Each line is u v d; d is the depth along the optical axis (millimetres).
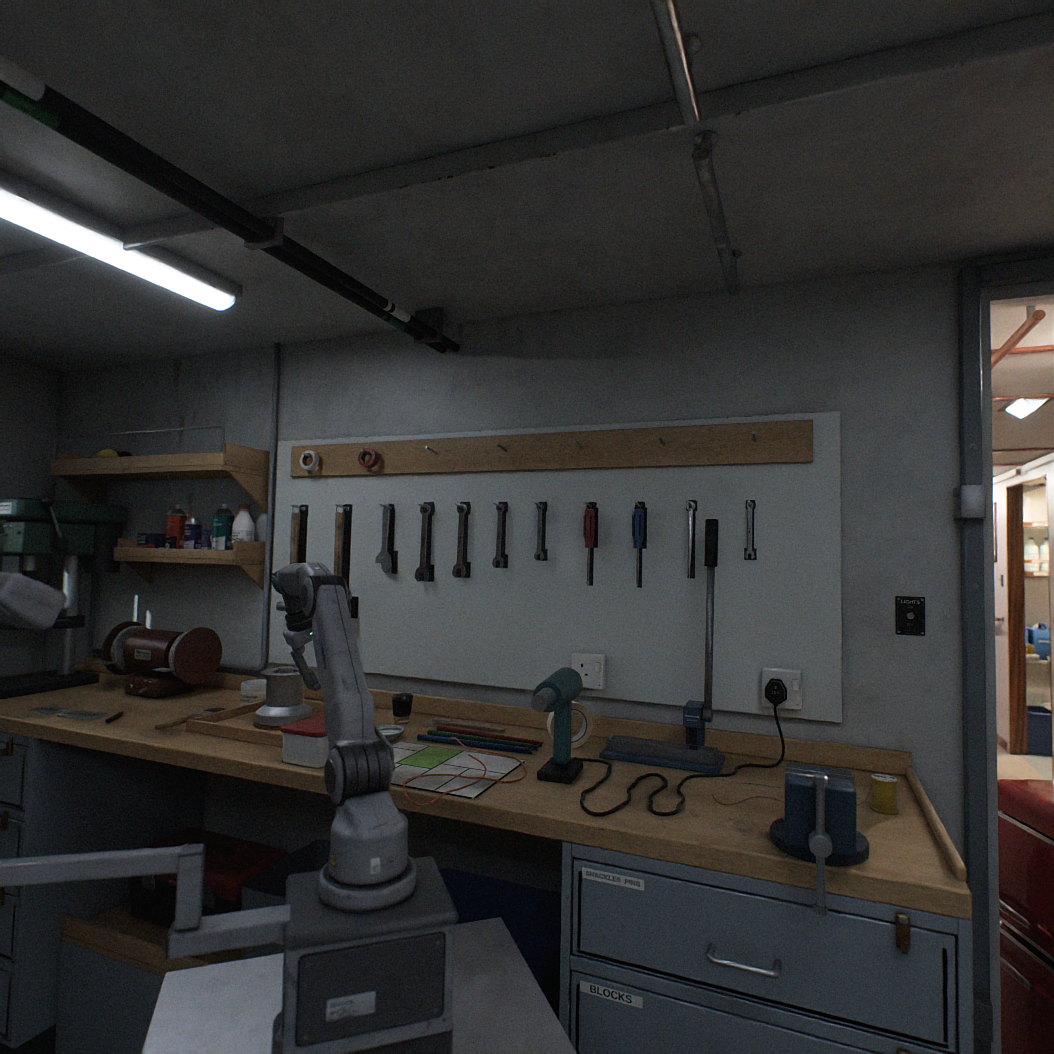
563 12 836
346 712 927
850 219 1326
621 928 1134
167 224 1383
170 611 2350
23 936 1711
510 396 1897
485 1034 911
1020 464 4469
